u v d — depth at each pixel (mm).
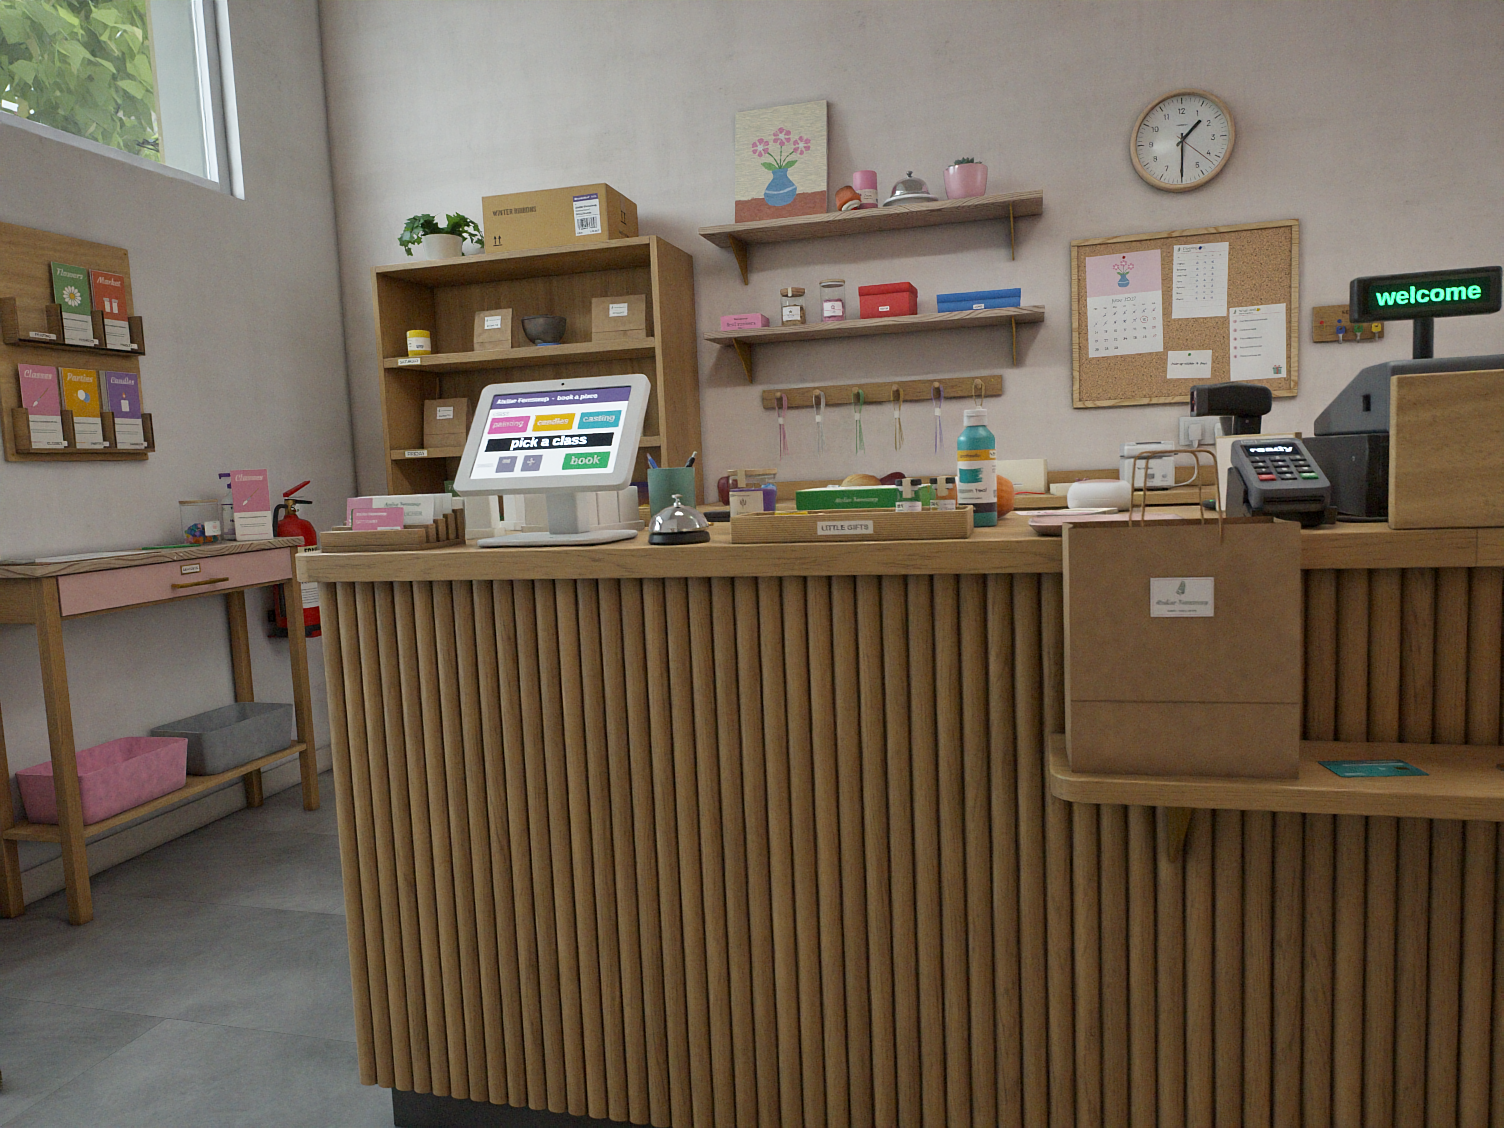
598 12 3383
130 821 2850
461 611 1436
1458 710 1116
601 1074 1457
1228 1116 1226
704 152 3336
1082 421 3110
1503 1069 1141
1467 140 2771
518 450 1455
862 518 1256
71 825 2390
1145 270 3007
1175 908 1218
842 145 3216
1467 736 1121
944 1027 1319
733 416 3403
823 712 1309
